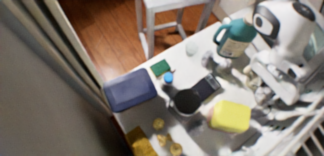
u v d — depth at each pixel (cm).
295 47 46.4
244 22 72.0
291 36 45.1
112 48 196.0
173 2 106.6
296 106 79.7
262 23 51.1
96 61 190.6
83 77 99.8
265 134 76.1
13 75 35.0
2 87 28.5
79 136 57.6
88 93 107.8
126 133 80.7
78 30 202.1
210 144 80.3
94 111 117.6
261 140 74.1
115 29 203.7
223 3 192.9
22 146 25.5
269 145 68.2
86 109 95.7
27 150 26.2
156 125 78.2
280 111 84.6
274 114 85.6
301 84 50.8
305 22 41.3
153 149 78.1
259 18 51.4
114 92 75.5
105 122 137.1
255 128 83.2
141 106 84.8
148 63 91.7
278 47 50.5
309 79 92.7
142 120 82.8
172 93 87.3
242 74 91.8
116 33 202.1
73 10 211.1
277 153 63.0
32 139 29.6
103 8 212.9
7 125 24.5
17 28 47.0
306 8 42.7
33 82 44.4
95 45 196.5
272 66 58.8
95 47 195.7
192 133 78.7
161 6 106.5
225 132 80.9
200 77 90.4
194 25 209.3
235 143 80.7
